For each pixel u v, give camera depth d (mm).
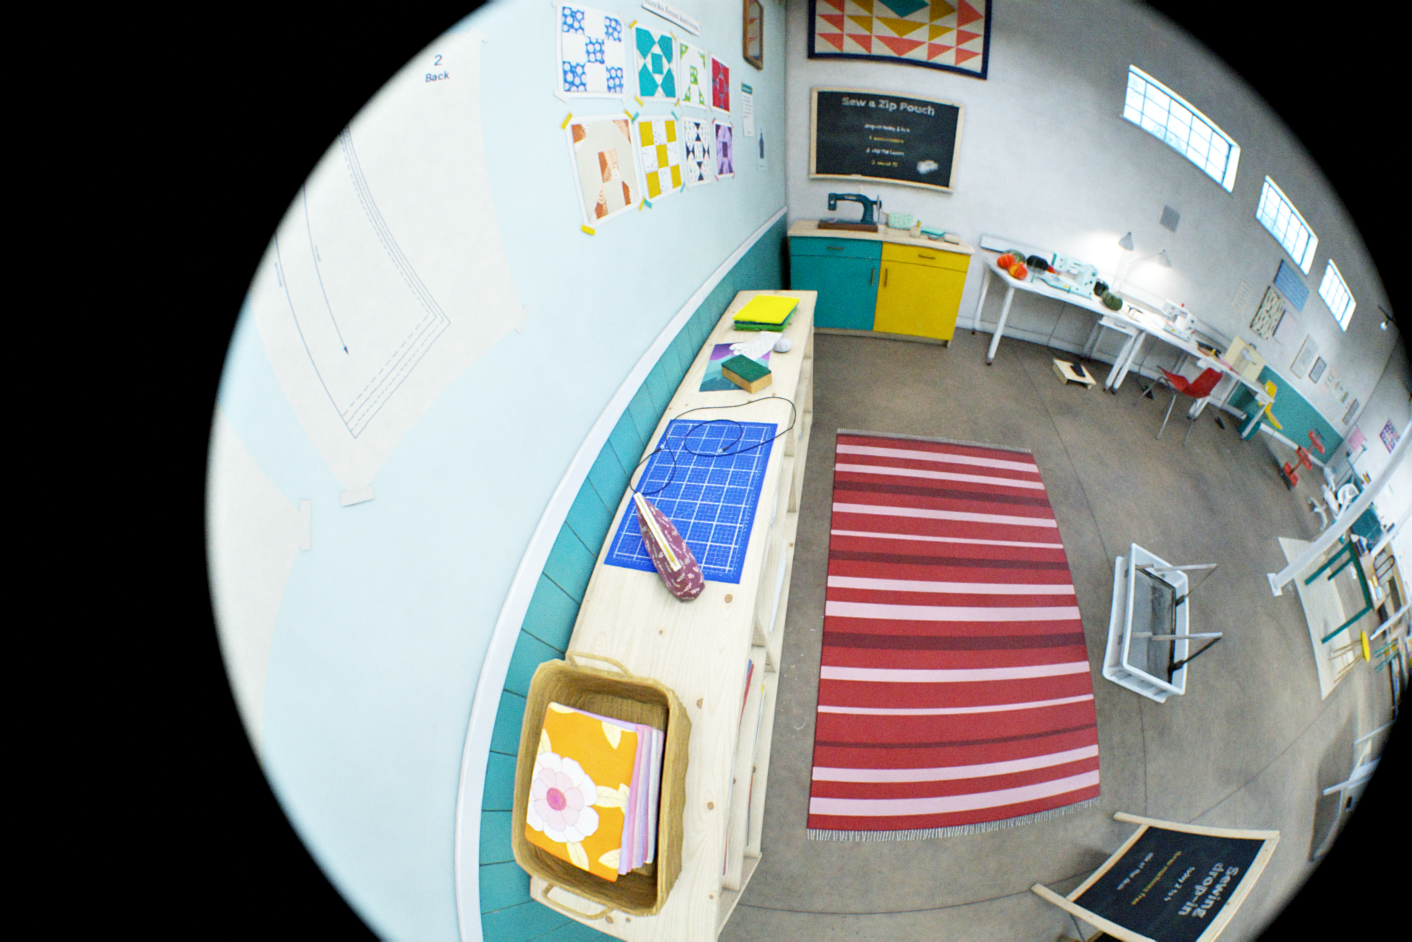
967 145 1697
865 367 2526
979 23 735
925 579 1581
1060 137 1408
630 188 563
